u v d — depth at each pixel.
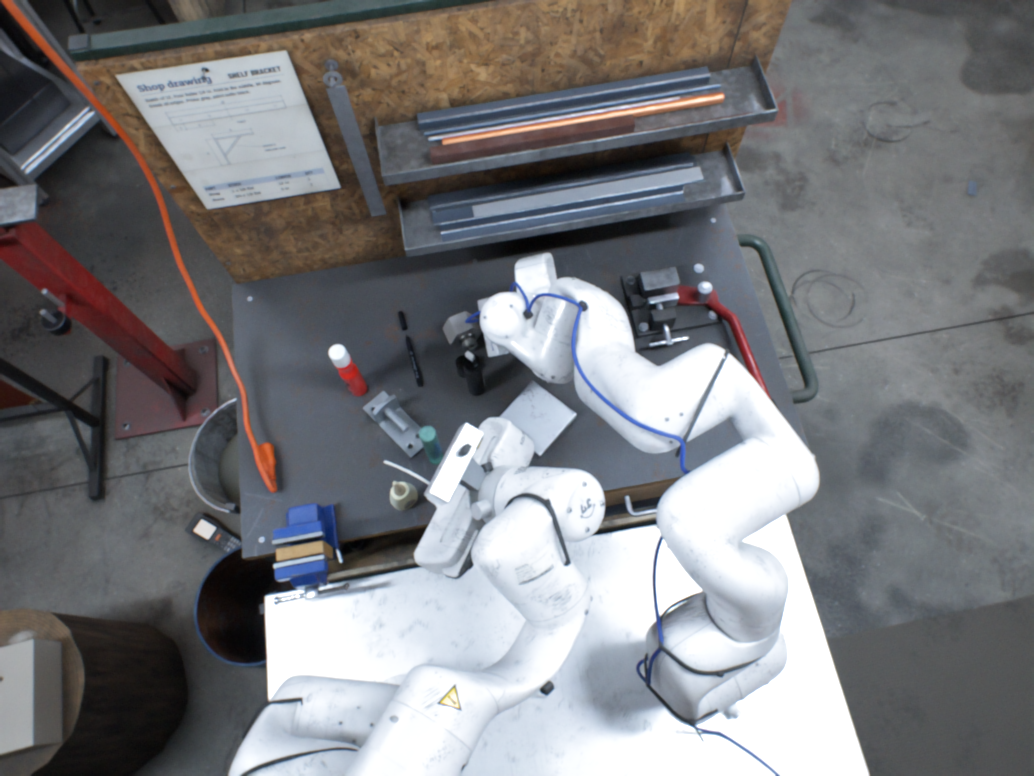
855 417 2.213
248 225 1.289
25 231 1.546
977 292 2.359
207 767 1.905
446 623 1.243
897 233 2.447
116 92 0.996
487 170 1.269
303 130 1.106
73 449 2.235
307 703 0.913
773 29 1.101
